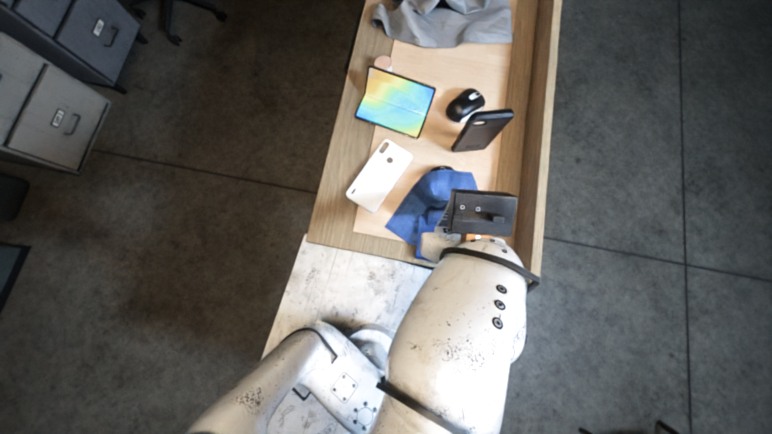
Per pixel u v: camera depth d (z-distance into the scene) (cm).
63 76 141.9
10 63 122.8
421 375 16.8
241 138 165.9
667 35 184.8
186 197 158.2
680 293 151.2
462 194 30.3
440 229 41.5
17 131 129.1
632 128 170.8
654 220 159.3
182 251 152.1
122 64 161.1
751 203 162.1
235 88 172.6
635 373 142.9
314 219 59.9
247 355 142.0
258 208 157.5
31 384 138.1
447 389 16.1
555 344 145.1
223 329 144.4
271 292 148.4
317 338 35.8
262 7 185.0
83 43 140.7
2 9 114.0
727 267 154.4
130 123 166.9
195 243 153.1
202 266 150.6
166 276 149.3
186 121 167.7
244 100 171.0
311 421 59.7
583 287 151.2
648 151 167.8
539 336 145.8
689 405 140.2
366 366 38.2
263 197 158.8
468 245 25.9
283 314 64.0
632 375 142.6
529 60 68.6
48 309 145.2
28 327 143.3
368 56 68.2
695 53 182.2
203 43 178.8
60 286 147.6
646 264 154.1
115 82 163.5
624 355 144.5
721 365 144.2
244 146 164.9
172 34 179.8
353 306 64.5
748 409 140.3
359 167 62.4
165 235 153.7
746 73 179.7
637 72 178.8
